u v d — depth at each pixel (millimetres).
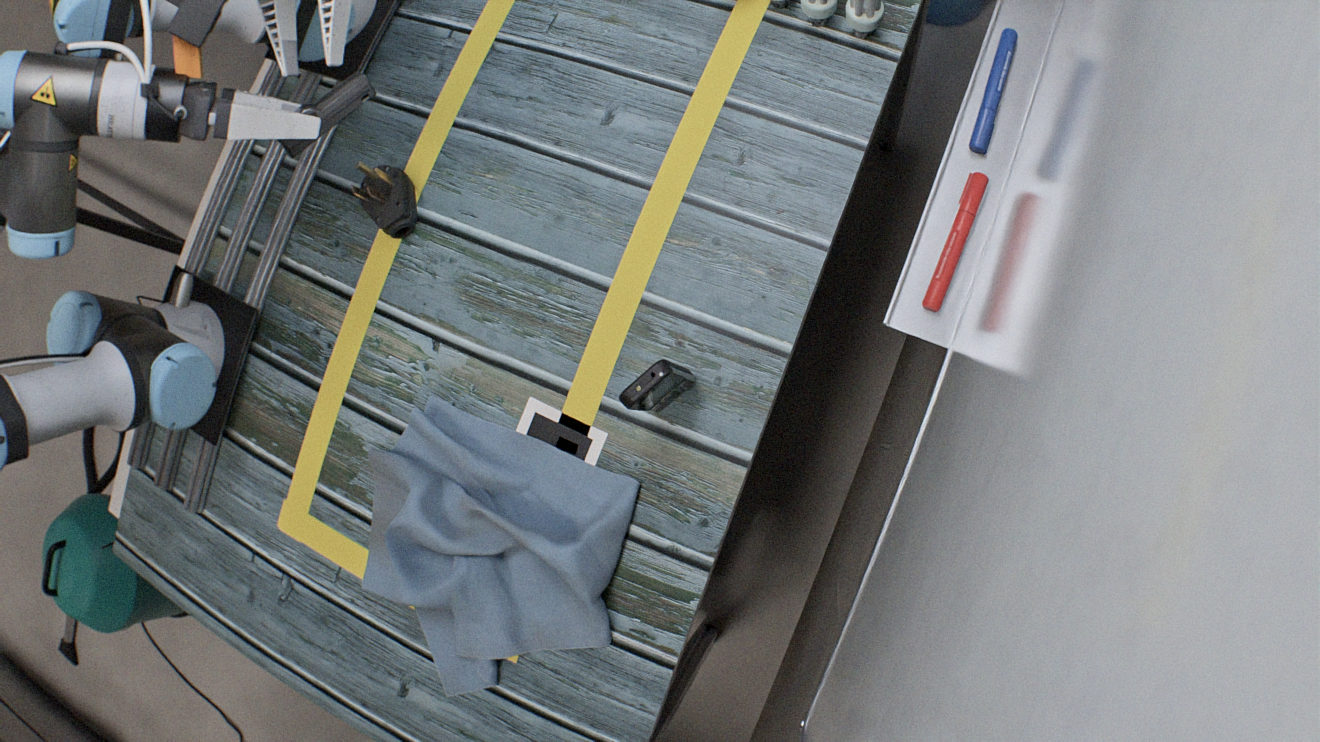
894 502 628
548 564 699
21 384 426
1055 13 706
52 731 1386
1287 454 110
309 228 808
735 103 817
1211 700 102
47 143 387
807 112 813
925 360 988
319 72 812
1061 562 197
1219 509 126
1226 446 132
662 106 818
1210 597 116
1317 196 126
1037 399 294
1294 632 90
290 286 798
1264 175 152
